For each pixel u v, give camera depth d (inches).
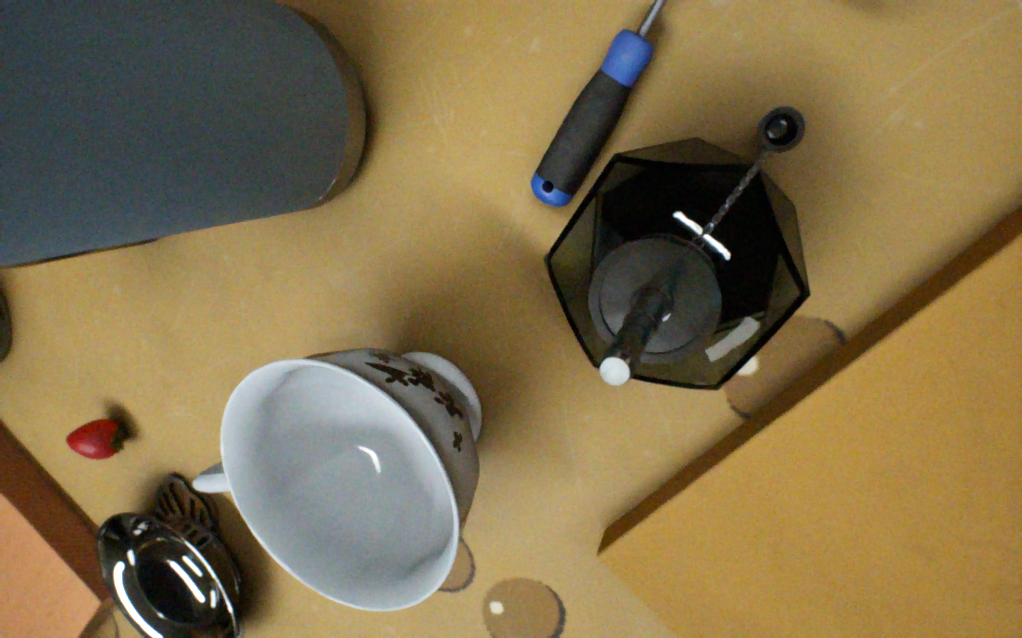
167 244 11.51
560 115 7.98
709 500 8.16
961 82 6.32
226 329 11.63
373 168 9.30
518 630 11.20
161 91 5.62
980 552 7.06
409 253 9.53
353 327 10.43
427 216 9.21
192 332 12.02
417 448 9.99
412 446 10.03
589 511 9.77
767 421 7.67
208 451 13.01
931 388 6.72
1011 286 6.15
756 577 8.26
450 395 8.35
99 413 14.10
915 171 6.71
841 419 7.19
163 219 6.40
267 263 10.71
